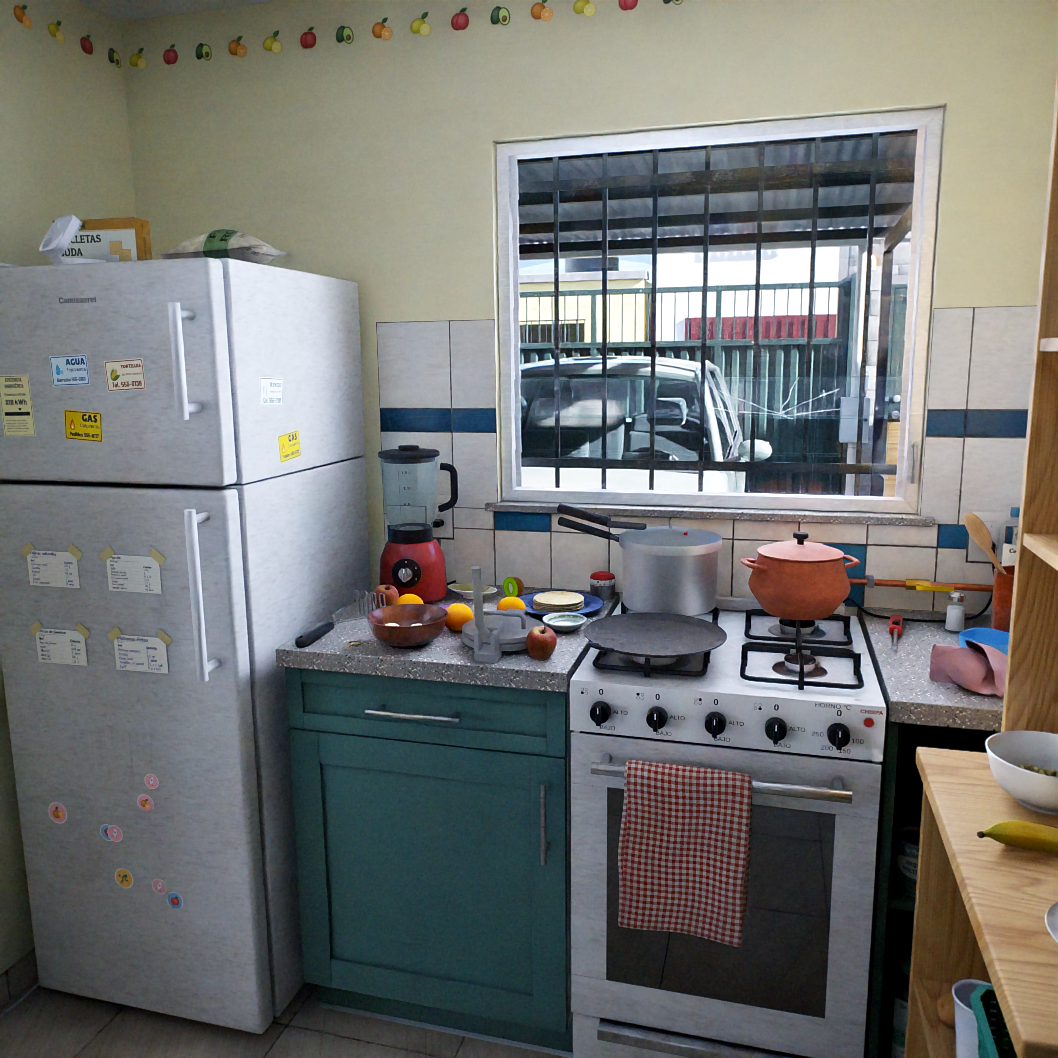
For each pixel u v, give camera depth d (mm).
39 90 2102
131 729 1887
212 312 1673
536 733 1749
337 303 2142
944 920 1439
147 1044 1970
